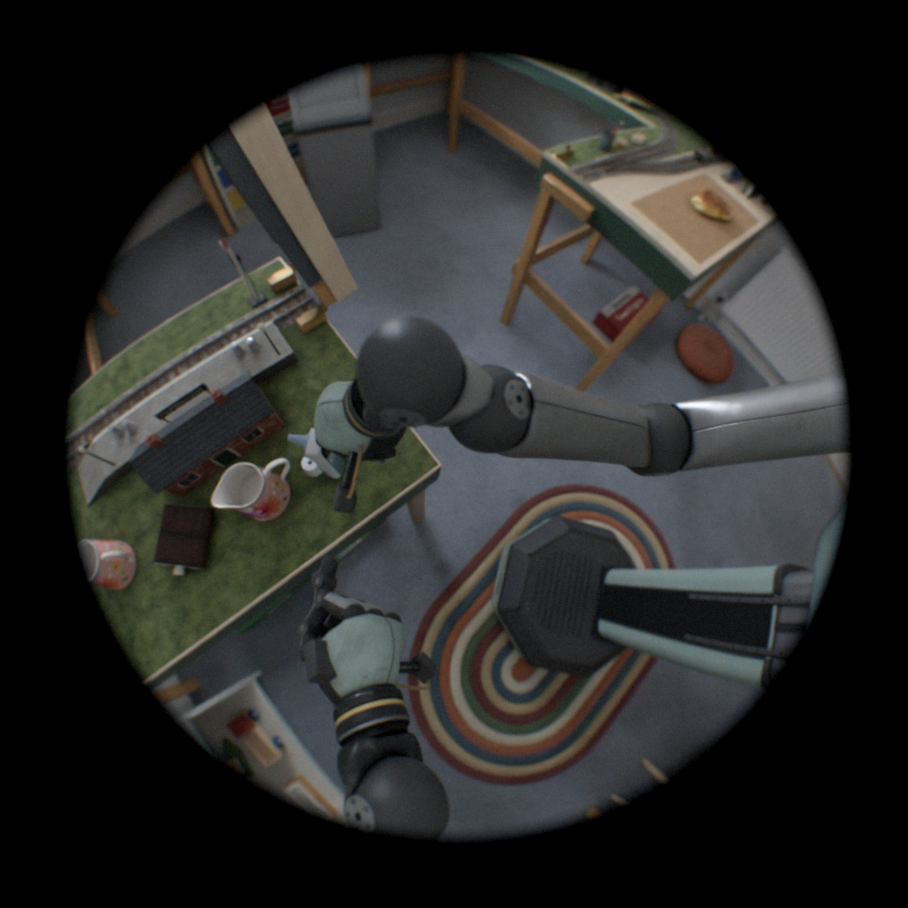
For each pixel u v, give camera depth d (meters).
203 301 0.687
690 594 0.731
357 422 0.286
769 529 1.558
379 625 0.286
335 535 0.566
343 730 0.232
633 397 1.714
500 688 1.239
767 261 1.491
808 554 1.535
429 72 2.067
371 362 0.213
